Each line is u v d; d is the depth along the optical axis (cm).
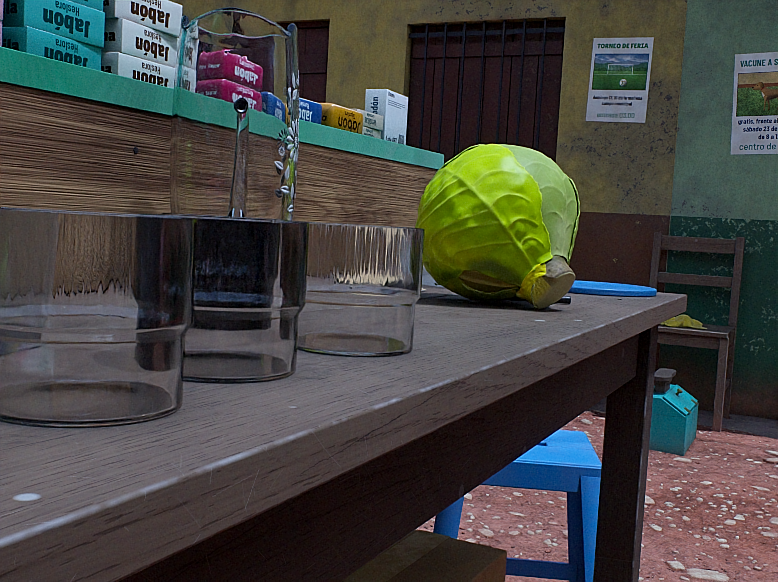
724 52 437.0
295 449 33.6
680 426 351.7
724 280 432.5
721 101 438.5
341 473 37.2
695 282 438.2
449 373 49.5
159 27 89.8
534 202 88.6
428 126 512.3
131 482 26.6
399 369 49.9
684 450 352.7
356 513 49.9
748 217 435.5
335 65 528.0
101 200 77.1
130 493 25.7
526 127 488.0
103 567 24.8
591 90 464.7
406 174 132.5
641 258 457.8
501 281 92.0
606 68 461.0
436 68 508.6
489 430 69.8
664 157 451.2
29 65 68.9
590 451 162.9
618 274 463.1
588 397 100.4
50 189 72.0
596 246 467.4
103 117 76.5
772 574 232.4
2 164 67.6
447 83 506.1
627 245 460.5
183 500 27.8
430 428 45.6
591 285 126.5
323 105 118.3
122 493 25.6
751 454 363.2
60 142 72.5
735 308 428.6
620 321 87.9
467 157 91.8
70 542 23.6
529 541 247.0
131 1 86.3
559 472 153.9
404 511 56.0
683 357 451.2
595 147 465.4
